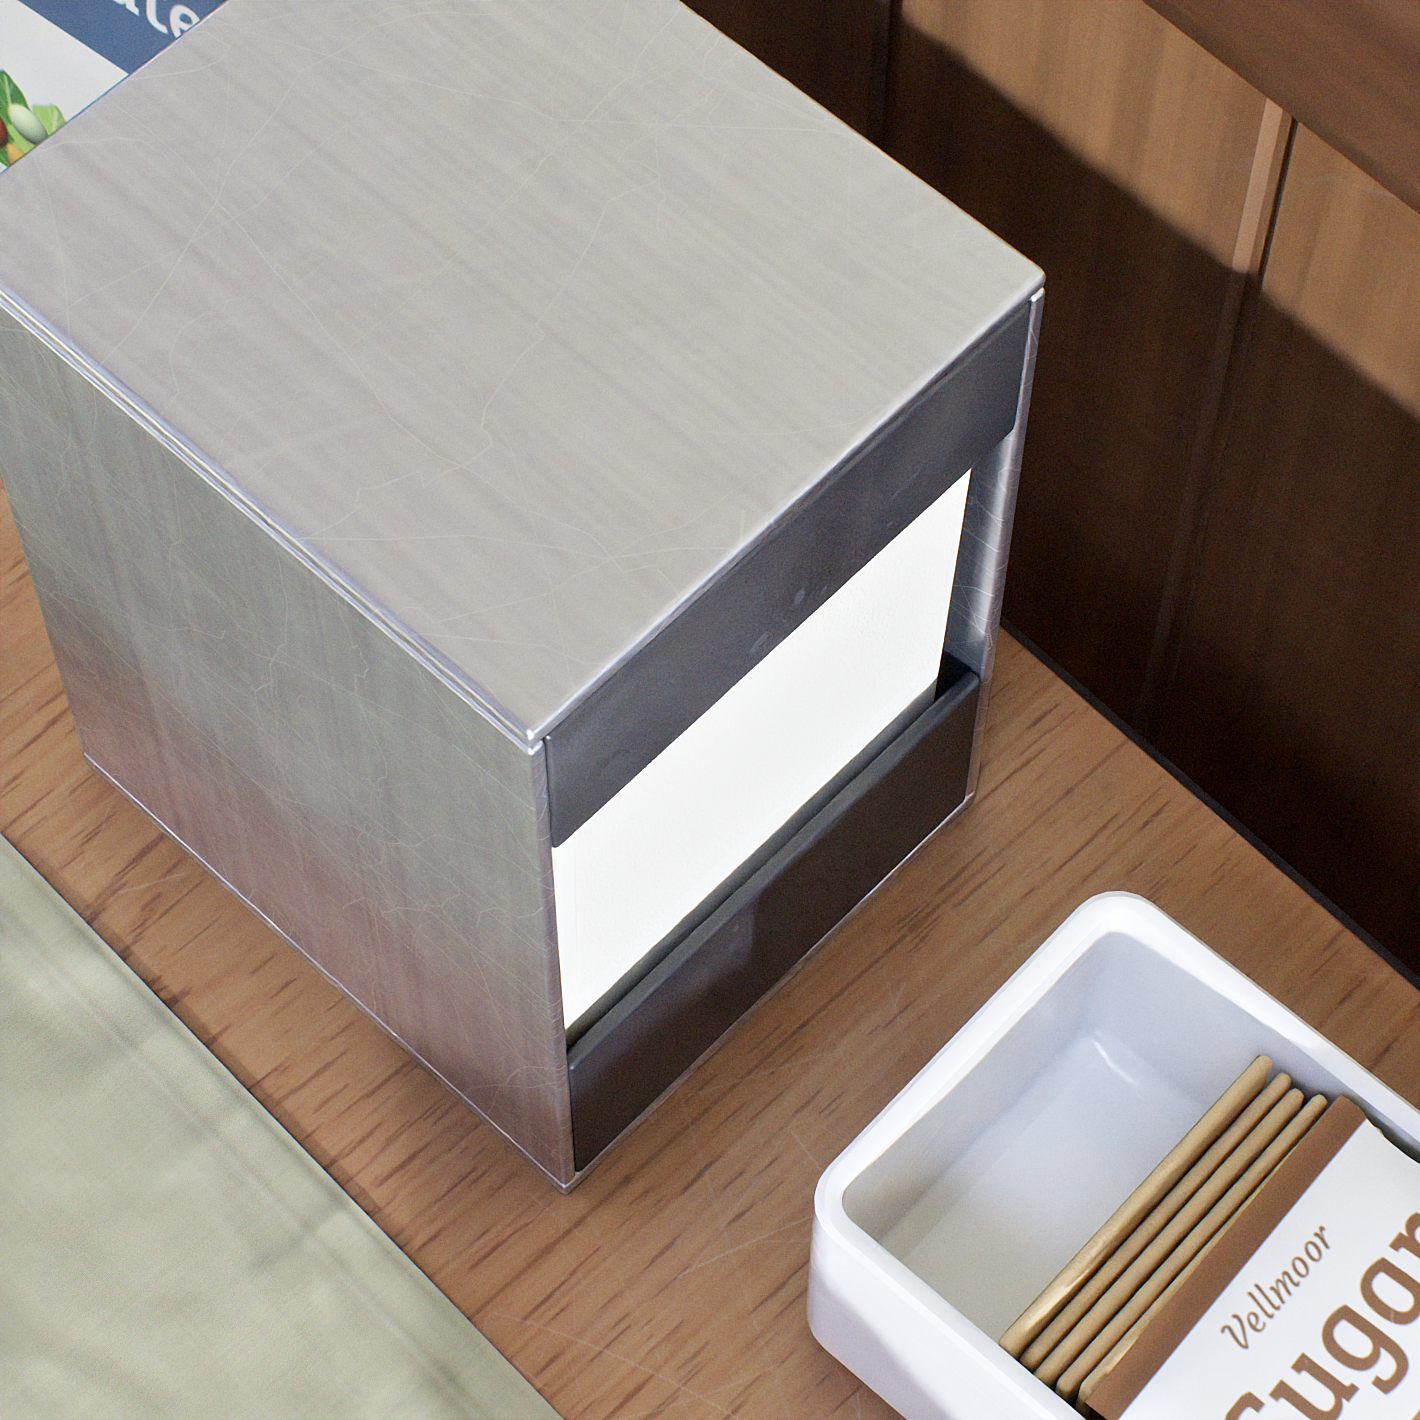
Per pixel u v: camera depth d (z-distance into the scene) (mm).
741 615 490
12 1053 603
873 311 494
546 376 488
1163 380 692
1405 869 740
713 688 499
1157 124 640
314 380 488
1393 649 690
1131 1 622
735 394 487
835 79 716
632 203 503
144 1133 596
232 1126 597
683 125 509
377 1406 573
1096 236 678
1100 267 684
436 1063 594
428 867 527
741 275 497
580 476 481
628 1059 571
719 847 556
